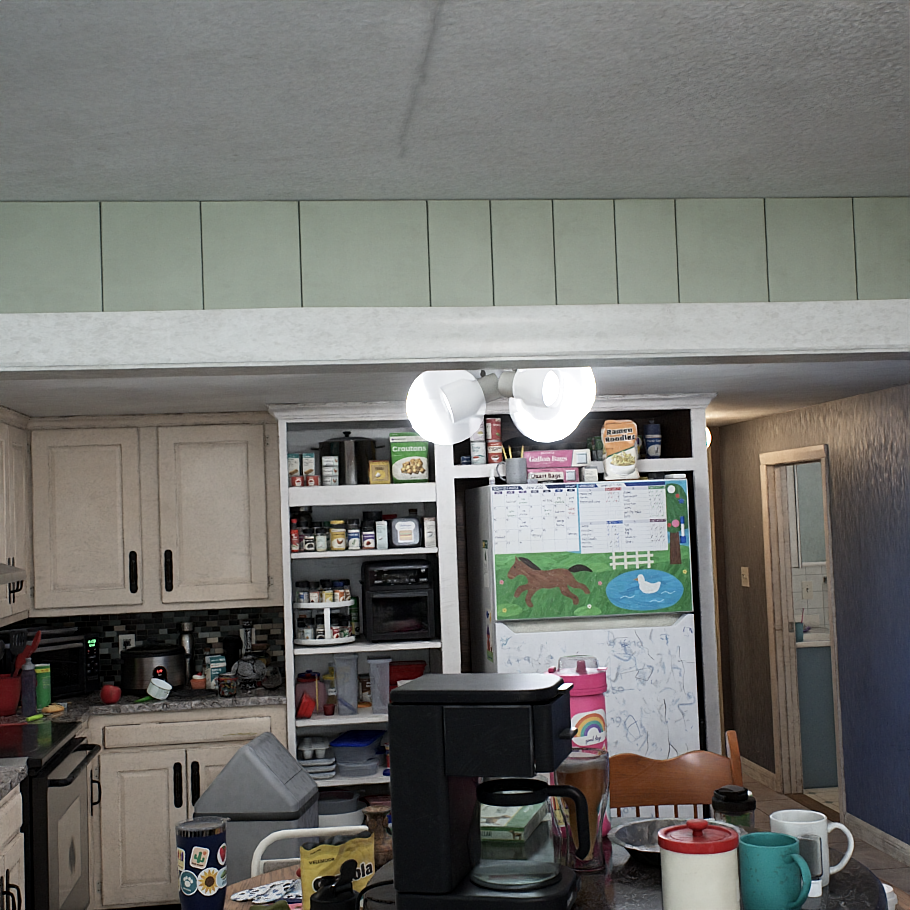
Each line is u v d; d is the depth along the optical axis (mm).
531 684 1779
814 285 2098
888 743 5844
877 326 2096
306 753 5378
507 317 2015
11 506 5191
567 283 2046
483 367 2109
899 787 5751
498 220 2037
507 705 1729
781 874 1723
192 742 5285
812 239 2102
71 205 1955
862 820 6143
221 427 5658
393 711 1768
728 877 1615
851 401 6110
